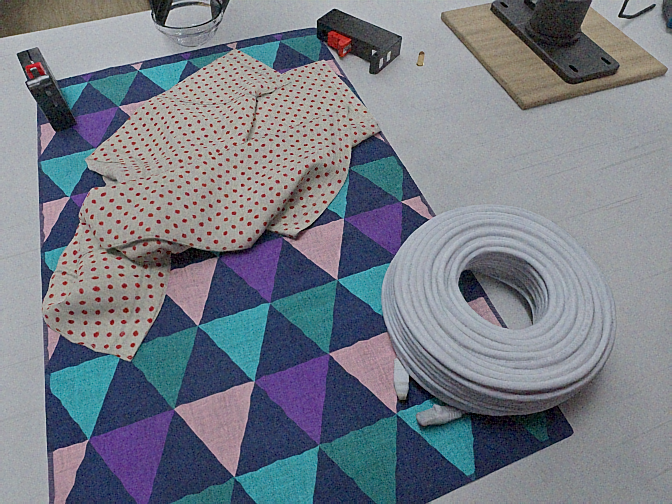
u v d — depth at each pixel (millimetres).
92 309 377
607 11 675
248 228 425
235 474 323
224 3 614
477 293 406
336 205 461
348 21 606
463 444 335
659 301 404
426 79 579
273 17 658
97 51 608
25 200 463
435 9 674
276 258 425
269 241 436
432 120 536
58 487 317
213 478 322
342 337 382
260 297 402
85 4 2017
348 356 373
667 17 650
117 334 379
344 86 563
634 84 578
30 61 524
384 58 578
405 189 474
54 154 499
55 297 392
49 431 338
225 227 426
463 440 337
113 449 332
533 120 538
